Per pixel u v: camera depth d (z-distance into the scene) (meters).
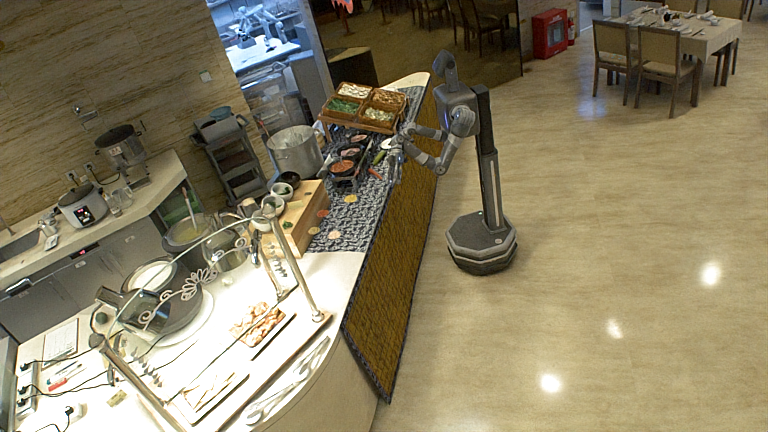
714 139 4.002
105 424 1.898
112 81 3.896
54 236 3.420
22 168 3.749
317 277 2.408
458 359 2.776
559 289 3.039
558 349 2.672
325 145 3.720
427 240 3.757
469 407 2.504
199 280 1.591
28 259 3.260
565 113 5.004
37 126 3.695
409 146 2.605
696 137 4.091
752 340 2.378
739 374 2.246
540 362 2.631
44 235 3.527
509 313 2.973
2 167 3.653
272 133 6.396
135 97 4.055
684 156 3.900
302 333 2.064
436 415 2.509
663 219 3.338
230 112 4.256
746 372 2.242
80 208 3.337
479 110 2.733
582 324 2.774
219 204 4.919
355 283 2.316
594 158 4.183
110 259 3.566
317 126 4.013
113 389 2.061
